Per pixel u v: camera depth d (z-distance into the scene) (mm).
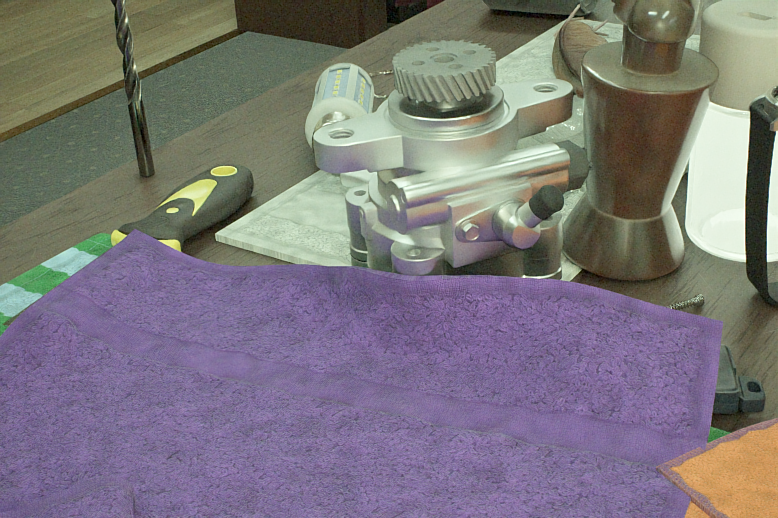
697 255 585
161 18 3884
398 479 439
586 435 451
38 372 511
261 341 527
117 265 570
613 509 417
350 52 876
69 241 640
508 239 484
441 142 487
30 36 3805
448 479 437
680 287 560
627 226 557
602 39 825
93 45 3685
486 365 489
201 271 579
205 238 633
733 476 428
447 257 501
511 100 516
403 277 498
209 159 723
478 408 473
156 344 530
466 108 496
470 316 496
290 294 545
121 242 585
